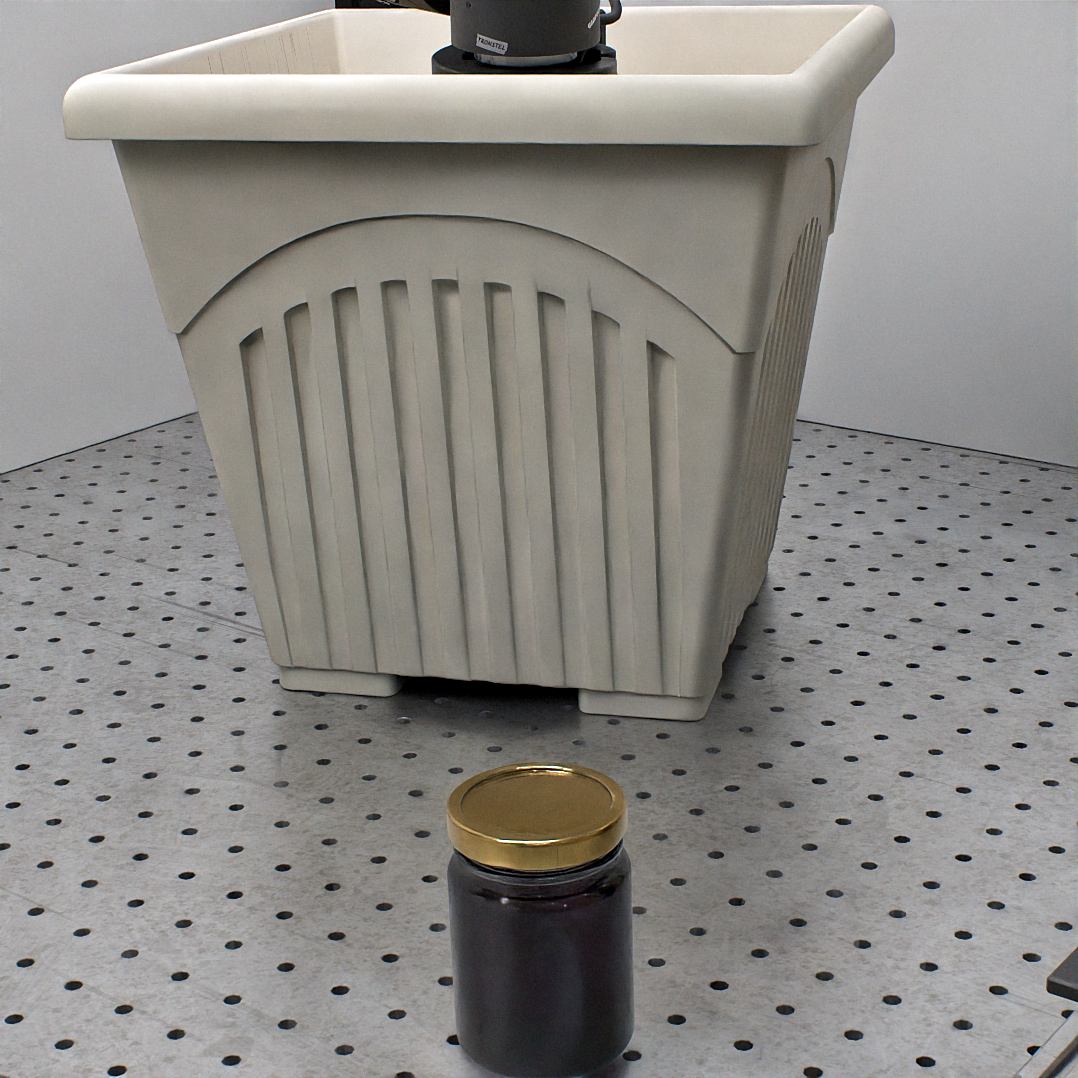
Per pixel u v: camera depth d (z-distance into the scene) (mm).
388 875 761
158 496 1202
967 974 685
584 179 776
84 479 1238
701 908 731
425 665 902
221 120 788
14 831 804
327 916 734
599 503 841
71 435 1290
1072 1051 609
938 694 901
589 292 799
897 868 754
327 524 882
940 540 1089
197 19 1308
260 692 925
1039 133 1156
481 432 839
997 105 1166
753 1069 637
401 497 863
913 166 1210
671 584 853
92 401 1298
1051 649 945
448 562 873
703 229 773
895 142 1213
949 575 1039
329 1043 657
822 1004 670
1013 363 1206
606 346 812
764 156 754
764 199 762
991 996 672
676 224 775
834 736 863
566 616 872
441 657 898
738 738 864
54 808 822
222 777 844
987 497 1154
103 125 802
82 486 1225
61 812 818
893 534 1100
